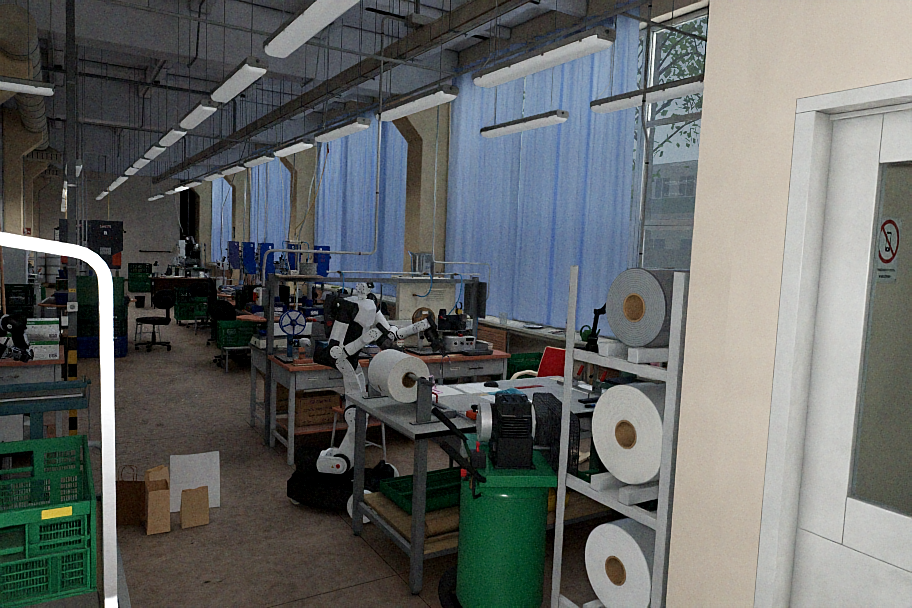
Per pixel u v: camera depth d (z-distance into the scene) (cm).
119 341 915.1
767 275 149.4
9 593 163.4
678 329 172.1
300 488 419.9
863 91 131.3
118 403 666.5
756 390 151.9
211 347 1033.7
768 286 149.2
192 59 806.4
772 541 148.8
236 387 761.7
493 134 678.4
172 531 382.3
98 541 197.3
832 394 144.7
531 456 260.4
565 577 348.1
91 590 156.0
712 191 161.7
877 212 137.9
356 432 382.6
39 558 149.7
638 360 185.1
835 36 135.9
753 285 152.4
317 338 538.8
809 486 149.3
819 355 147.1
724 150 158.7
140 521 390.7
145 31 766.5
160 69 1063.1
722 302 159.5
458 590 277.2
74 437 202.7
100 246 948.8
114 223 955.5
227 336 838.7
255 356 589.1
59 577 152.2
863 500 140.5
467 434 303.8
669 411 174.9
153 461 499.6
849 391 141.5
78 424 587.5
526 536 263.7
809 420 149.1
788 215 145.0
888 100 128.8
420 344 591.1
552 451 278.5
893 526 134.3
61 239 974.0
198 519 391.0
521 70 416.6
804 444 150.2
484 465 256.5
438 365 567.0
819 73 138.8
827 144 143.4
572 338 207.7
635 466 193.5
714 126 161.1
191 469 415.0
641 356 185.6
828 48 137.2
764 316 150.1
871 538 137.9
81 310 892.7
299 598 316.3
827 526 145.8
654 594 179.8
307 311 870.9
